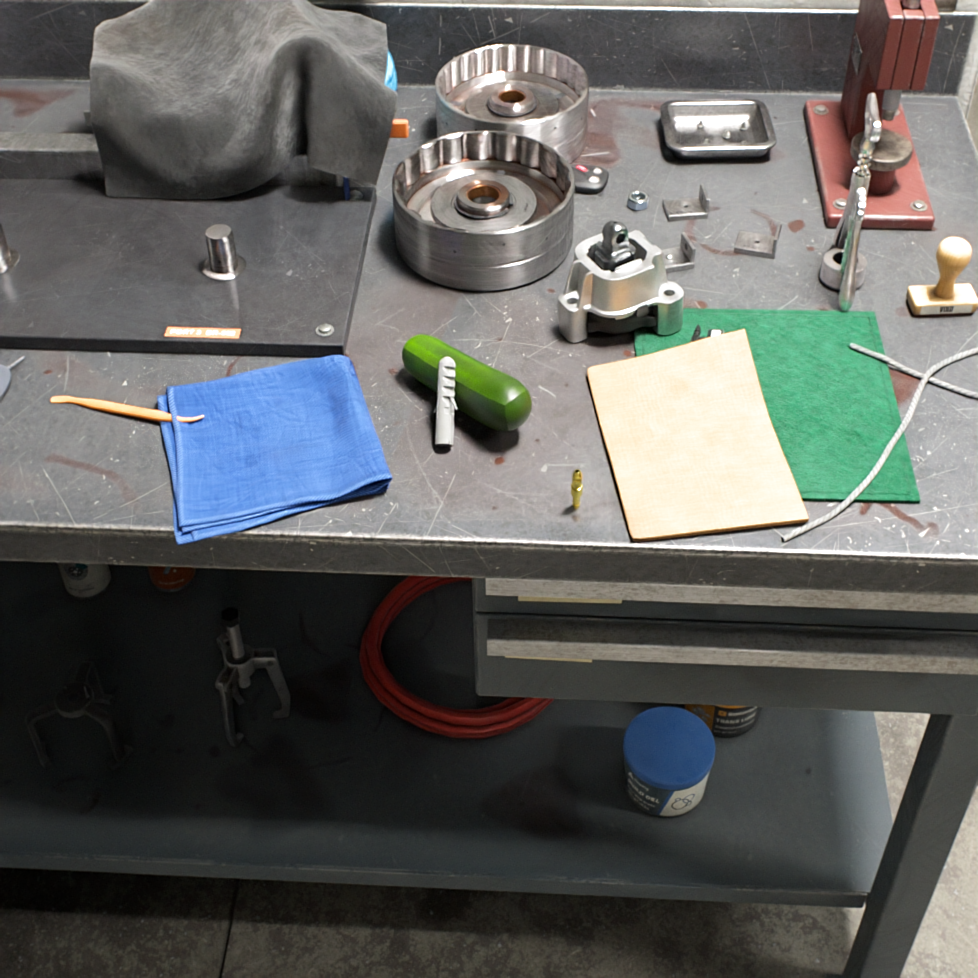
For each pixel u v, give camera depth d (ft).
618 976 5.891
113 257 4.547
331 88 4.527
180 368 4.228
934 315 4.356
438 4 5.179
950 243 4.216
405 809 5.641
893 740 6.714
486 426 4.027
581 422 4.034
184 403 4.061
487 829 5.571
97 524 3.770
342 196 4.782
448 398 3.956
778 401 4.066
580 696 4.321
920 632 4.023
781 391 4.097
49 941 6.035
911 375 4.161
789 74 5.282
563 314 4.251
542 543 3.704
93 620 6.362
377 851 5.508
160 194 4.769
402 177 4.583
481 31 5.237
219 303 4.367
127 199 4.785
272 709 5.999
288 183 4.837
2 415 4.087
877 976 5.433
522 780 5.731
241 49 4.721
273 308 4.345
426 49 5.300
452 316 4.391
